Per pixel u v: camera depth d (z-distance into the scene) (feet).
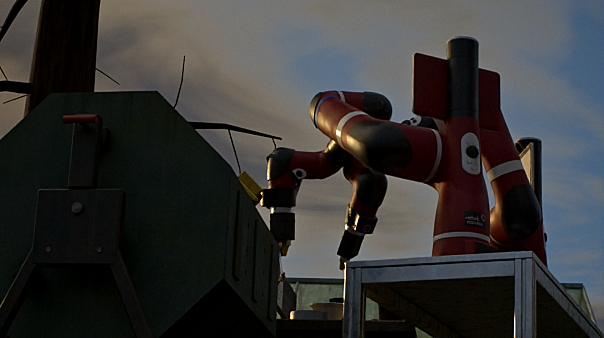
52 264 7.145
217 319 7.784
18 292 7.130
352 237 11.465
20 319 7.377
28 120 7.700
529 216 10.826
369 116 9.572
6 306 7.121
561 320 9.762
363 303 8.781
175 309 7.244
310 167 11.697
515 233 10.934
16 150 7.661
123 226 7.215
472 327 10.890
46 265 7.156
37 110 7.707
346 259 11.605
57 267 7.196
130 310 6.998
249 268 8.094
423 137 9.321
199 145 7.477
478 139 9.321
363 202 11.275
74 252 7.134
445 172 9.325
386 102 10.581
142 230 7.397
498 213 10.981
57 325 7.332
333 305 11.490
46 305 7.374
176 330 7.346
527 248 11.424
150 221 7.404
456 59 9.446
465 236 8.991
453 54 9.473
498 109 9.689
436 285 9.249
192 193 7.407
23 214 7.544
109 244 7.113
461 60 9.429
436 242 9.122
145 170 7.491
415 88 9.389
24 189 7.585
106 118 7.618
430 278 8.534
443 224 9.089
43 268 7.436
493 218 11.152
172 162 7.476
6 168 7.640
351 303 8.757
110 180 7.510
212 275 7.261
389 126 9.256
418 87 9.395
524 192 10.846
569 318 9.666
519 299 8.222
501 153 10.911
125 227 7.419
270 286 8.898
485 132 10.988
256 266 8.268
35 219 7.230
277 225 11.660
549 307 9.273
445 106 9.461
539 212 10.905
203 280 7.261
